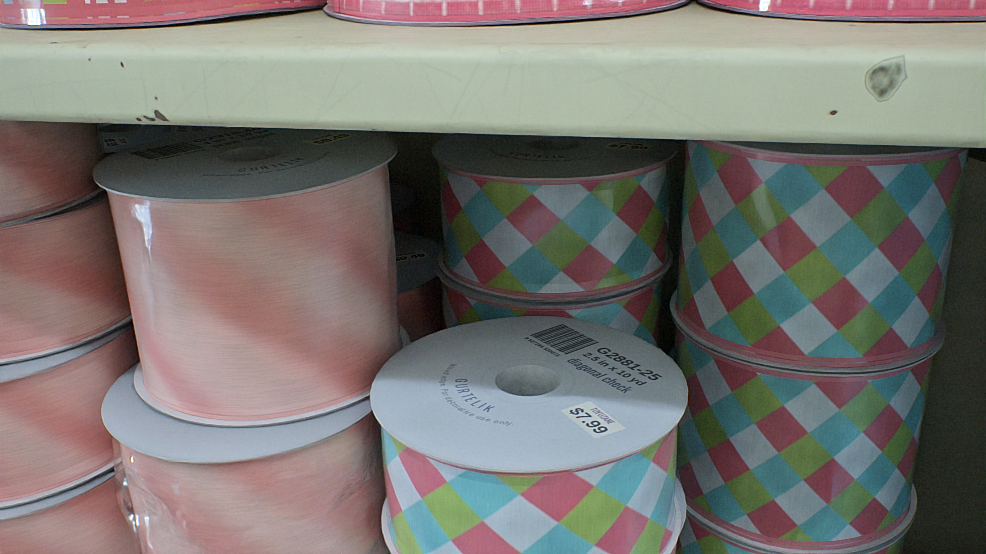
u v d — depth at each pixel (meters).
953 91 0.218
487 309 0.484
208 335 0.386
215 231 0.369
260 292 0.380
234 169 0.395
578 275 0.467
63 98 0.280
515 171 0.456
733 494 0.474
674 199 0.719
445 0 0.286
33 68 0.279
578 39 0.251
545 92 0.243
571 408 0.369
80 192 0.428
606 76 0.237
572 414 0.365
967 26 0.251
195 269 0.375
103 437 0.455
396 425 0.362
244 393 0.396
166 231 0.372
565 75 0.240
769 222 0.413
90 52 0.273
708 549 0.498
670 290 0.748
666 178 0.484
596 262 0.466
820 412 0.438
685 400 0.375
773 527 0.468
